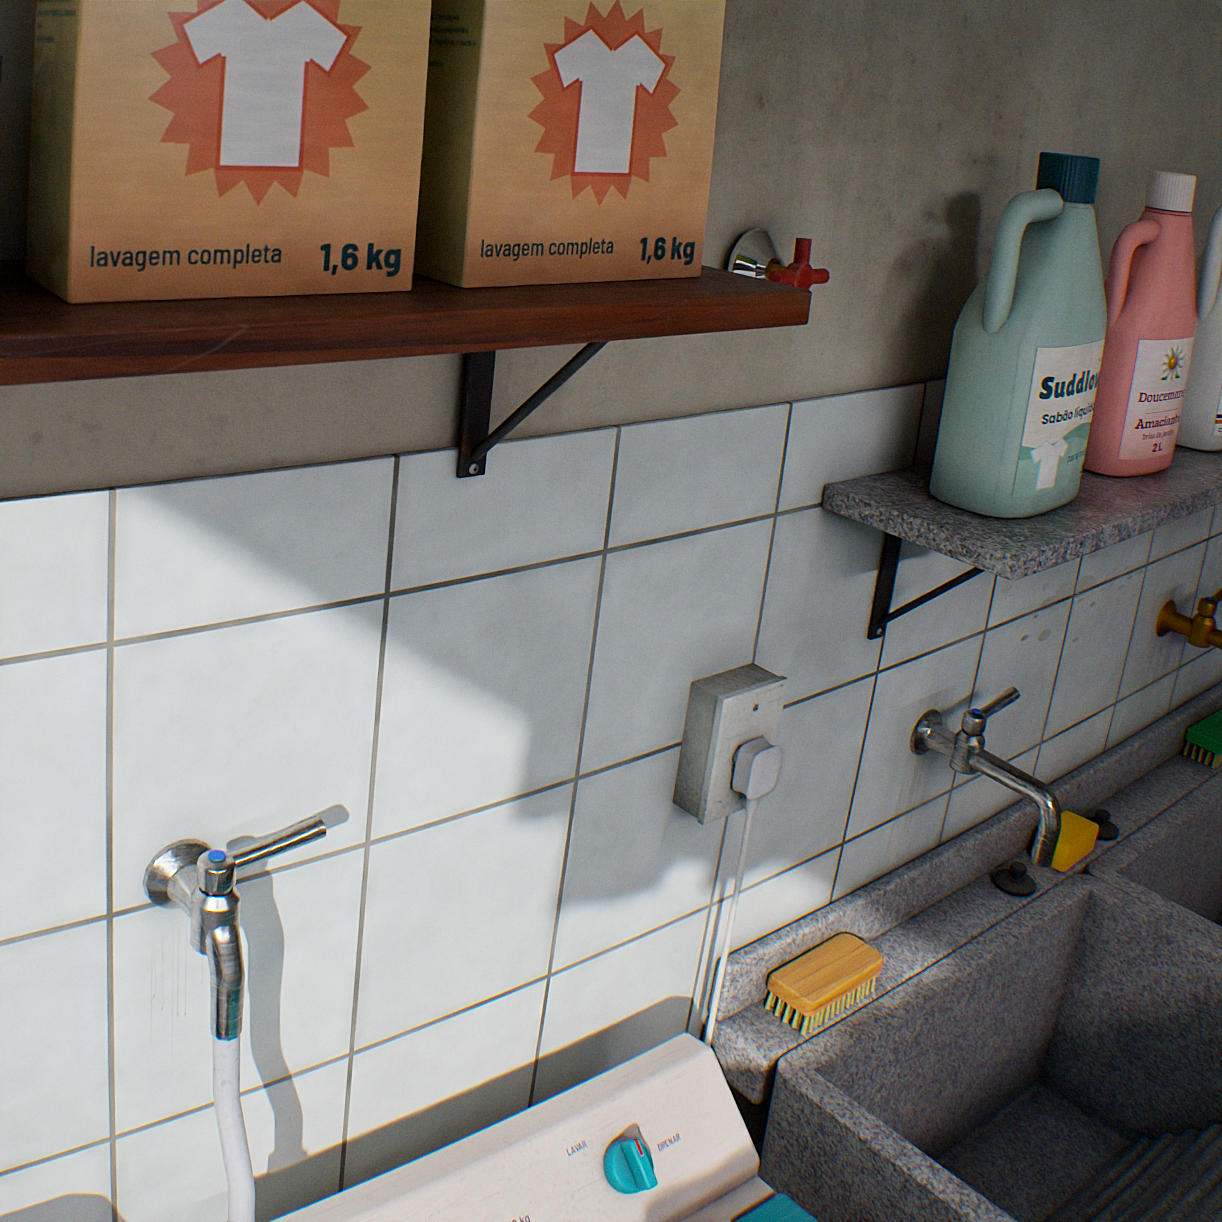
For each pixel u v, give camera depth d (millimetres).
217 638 812
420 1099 997
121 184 592
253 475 806
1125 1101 1329
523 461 926
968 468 1060
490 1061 1034
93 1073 817
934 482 1096
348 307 631
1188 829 1558
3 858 754
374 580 872
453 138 708
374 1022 950
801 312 787
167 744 805
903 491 1116
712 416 1028
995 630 1360
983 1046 1316
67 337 534
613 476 979
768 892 1211
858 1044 1151
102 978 808
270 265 640
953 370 1077
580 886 1051
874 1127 1036
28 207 641
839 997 1176
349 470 845
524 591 950
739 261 1003
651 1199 901
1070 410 1057
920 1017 1213
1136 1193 1156
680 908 1136
